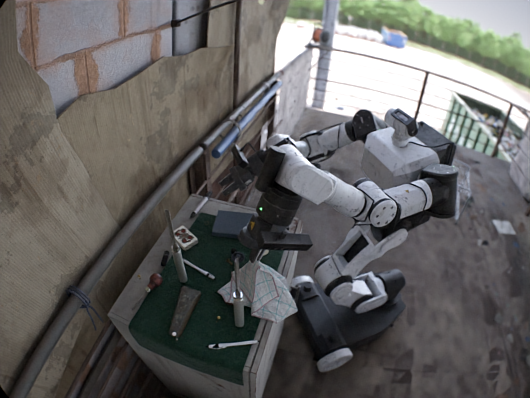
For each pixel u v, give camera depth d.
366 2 42.545
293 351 1.567
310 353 1.563
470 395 1.263
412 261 2.186
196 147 1.253
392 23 42.840
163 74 0.918
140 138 0.896
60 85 0.548
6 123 0.374
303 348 1.587
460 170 3.479
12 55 0.332
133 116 0.827
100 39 0.627
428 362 1.496
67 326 0.569
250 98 1.781
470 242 2.394
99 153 0.713
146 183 0.994
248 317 0.762
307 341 1.626
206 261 0.900
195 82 1.161
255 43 1.774
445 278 2.052
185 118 1.167
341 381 1.422
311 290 1.681
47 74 0.492
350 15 44.759
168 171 1.136
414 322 1.743
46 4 0.395
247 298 0.780
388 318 1.590
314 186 0.614
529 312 1.725
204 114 1.334
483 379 1.337
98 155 0.711
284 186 0.622
